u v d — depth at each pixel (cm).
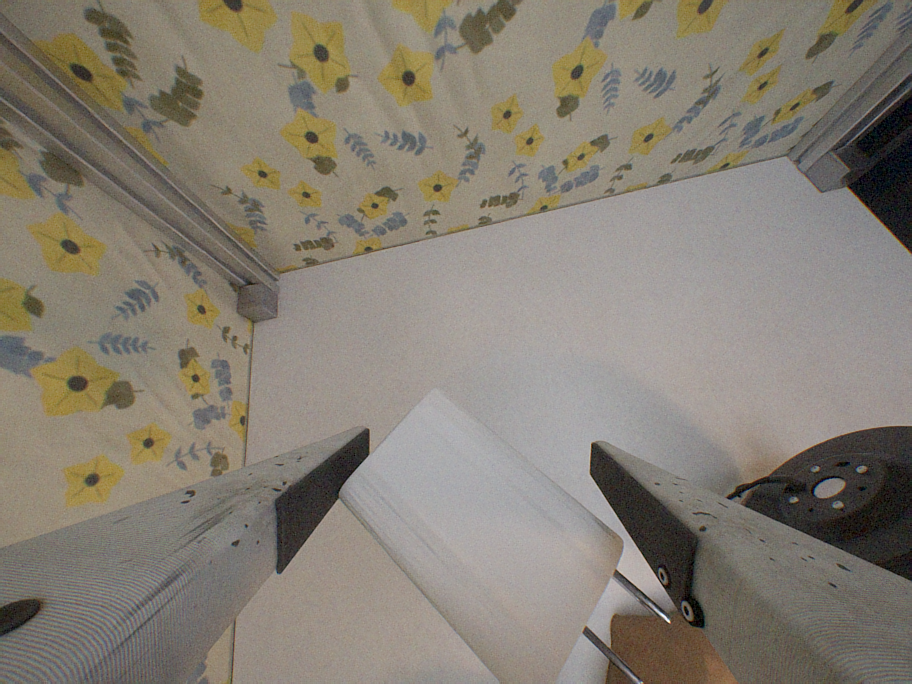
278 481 6.5
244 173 33.1
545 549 7.0
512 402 36.8
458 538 7.2
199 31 22.9
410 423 8.4
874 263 38.2
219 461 34.2
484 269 44.2
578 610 6.5
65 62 23.0
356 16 23.8
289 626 31.0
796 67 34.0
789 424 32.8
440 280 44.3
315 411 39.1
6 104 21.6
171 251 34.0
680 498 6.2
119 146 27.3
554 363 38.0
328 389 40.0
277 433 38.6
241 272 40.9
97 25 21.7
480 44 26.9
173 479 28.8
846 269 38.3
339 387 40.0
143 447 26.8
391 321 42.7
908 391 32.7
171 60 24.1
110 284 27.1
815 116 40.4
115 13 21.4
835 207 41.7
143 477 26.3
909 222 125.7
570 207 46.6
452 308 42.4
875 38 32.7
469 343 40.2
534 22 26.2
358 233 43.8
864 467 20.3
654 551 6.2
